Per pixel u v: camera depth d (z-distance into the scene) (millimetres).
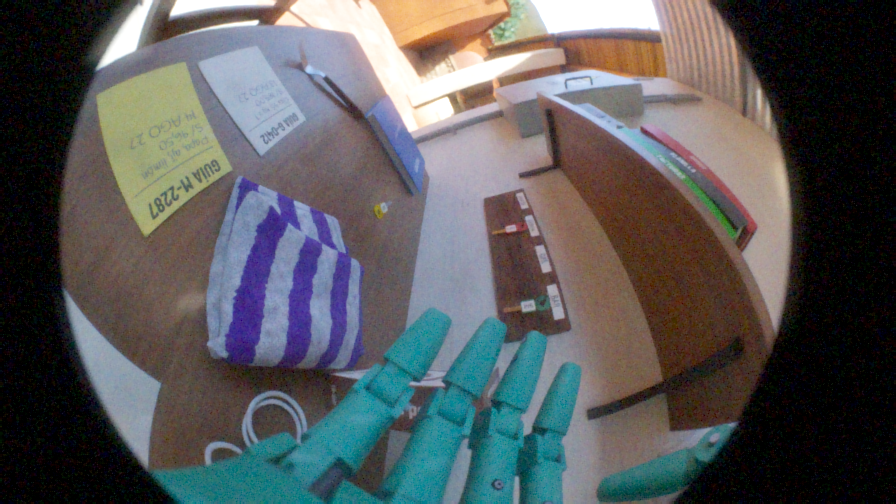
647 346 175
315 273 193
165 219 86
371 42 2592
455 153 848
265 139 189
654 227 172
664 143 168
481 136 878
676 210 126
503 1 2951
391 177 476
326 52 314
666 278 153
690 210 103
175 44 59
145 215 68
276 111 204
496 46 5510
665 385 108
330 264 215
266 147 190
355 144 366
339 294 215
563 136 412
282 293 152
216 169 133
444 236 526
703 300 85
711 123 283
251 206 137
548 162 561
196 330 93
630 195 217
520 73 5215
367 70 475
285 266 163
